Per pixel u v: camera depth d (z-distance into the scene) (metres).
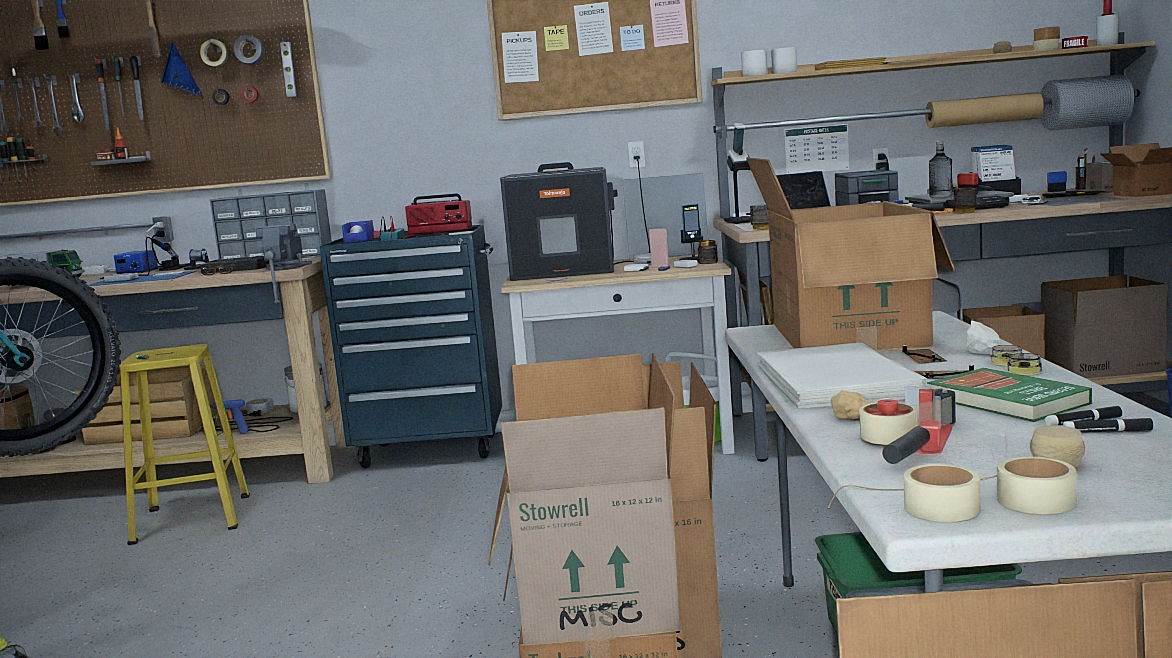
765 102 4.292
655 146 4.328
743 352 2.434
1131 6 4.183
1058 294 3.869
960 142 4.321
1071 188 4.329
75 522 3.815
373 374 4.030
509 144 4.329
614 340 4.488
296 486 4.022
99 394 2.601
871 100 4.289
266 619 2.843
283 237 3.862
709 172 4.348
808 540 3.068
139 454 4.029
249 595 3.016
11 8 4.206
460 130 4.318
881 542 1.283
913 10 4.220
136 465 4.038
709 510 2.347
